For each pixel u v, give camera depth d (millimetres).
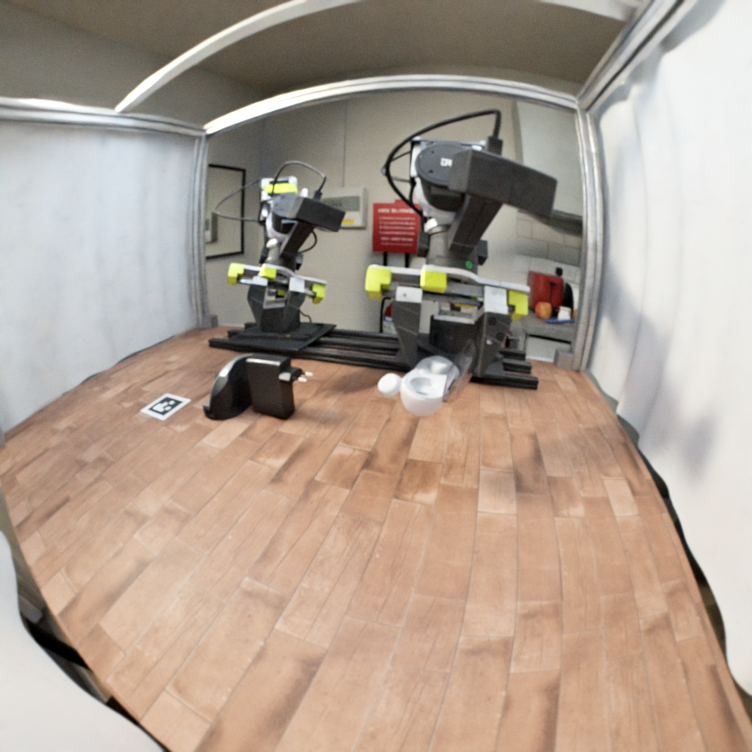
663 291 299
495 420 433
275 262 462
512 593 182
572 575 182
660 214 261
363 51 1023
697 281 198
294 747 65
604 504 251
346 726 85
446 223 277
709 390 186
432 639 154
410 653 144
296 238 434
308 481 319
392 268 292
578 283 1428
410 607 183
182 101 926
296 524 262
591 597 153
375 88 487
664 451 266
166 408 438
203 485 295
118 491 253
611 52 142
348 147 1567
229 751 51
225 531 242
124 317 640
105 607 119
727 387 147
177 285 815
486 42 763
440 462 351
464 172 156
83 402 425
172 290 800
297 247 451
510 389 527
